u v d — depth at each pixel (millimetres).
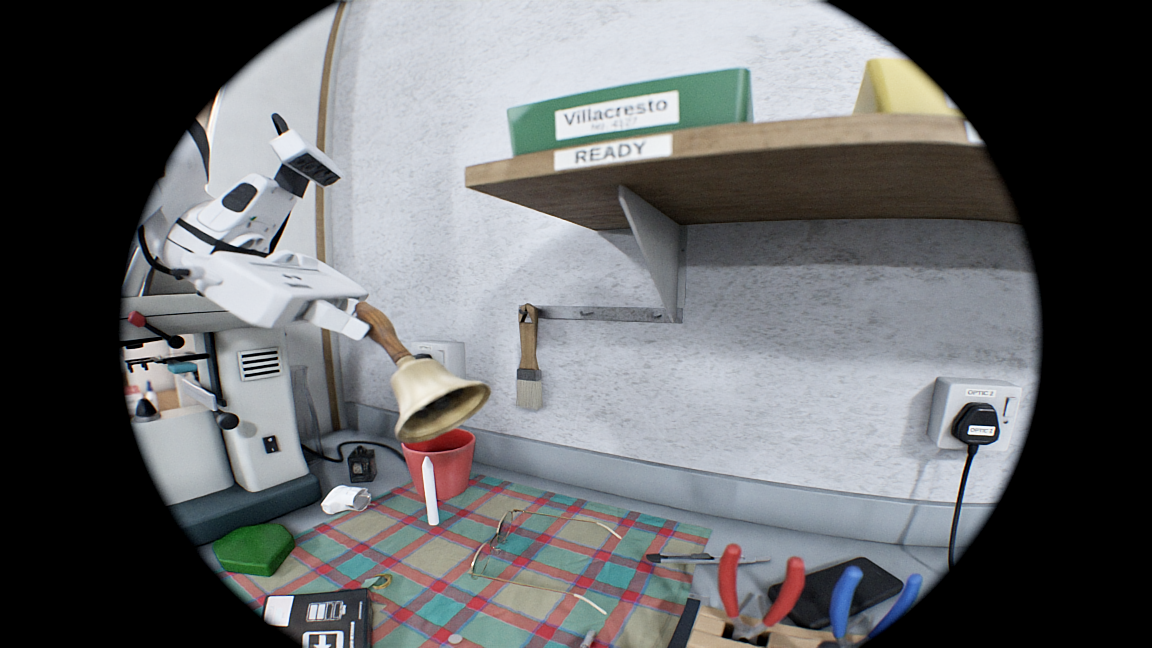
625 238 548
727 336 507
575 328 601
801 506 477
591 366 598
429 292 720
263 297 249
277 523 474
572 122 281
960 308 390
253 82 611
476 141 633
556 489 609
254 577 357
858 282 435
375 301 789
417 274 728
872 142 200
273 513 471
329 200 809
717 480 520
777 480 502
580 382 609
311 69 713
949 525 398
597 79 532
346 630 289
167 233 271
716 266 502
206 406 480
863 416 449
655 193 344
